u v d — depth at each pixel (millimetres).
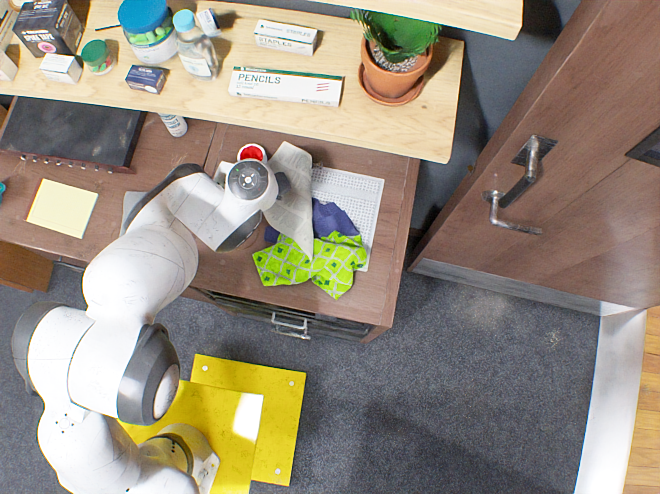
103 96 825
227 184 822
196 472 995
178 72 835
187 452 962
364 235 1240
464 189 1163
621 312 1822
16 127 1274
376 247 1236
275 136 1305
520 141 844
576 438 1872
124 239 601
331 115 813
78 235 1235
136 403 510
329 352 1960
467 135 1188
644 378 1925
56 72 798
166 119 1206
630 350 1943
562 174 914
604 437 1859
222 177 971
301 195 1224
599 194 947
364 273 1221
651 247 1126
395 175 1280
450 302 2006
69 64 793
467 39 848
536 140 818
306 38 804
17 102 1295
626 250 1193
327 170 1279
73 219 1245
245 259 1228
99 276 550
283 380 1922
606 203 976
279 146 1298
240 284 1214
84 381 511
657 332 1971
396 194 1268
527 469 1846
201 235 870
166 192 775
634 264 1273
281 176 1055
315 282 1201
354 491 1833
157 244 613
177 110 823
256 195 826
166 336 602
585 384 1924
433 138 804
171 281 614
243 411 1109
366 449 1872
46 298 2004
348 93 823
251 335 1975
